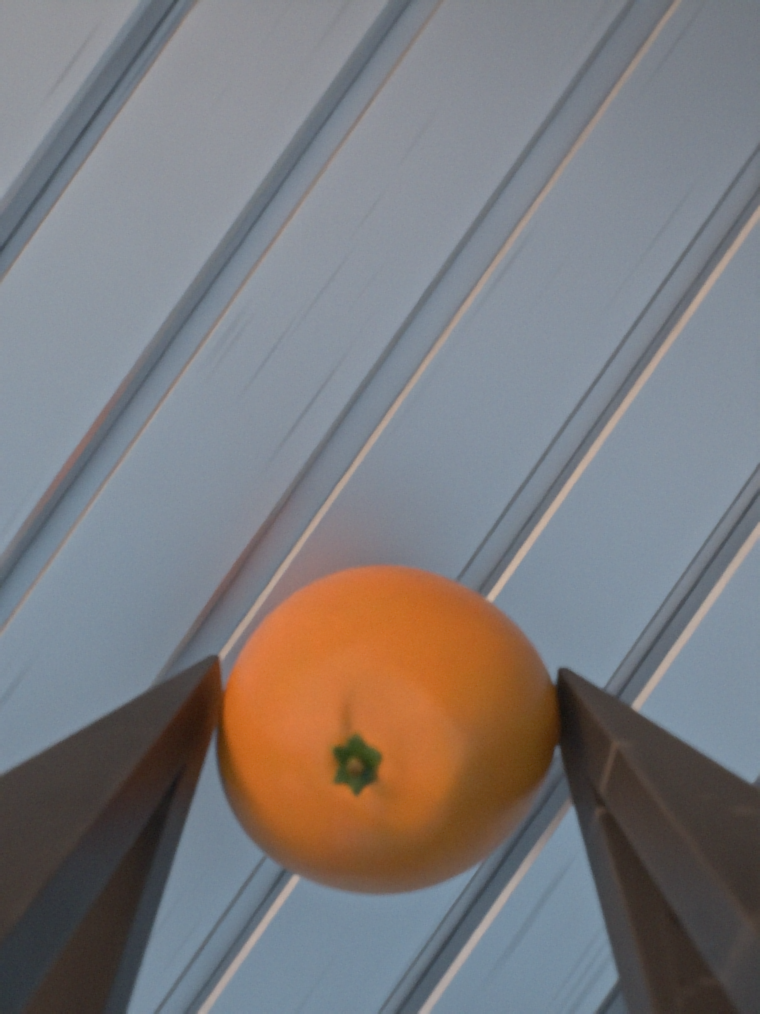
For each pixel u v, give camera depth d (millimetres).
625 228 213
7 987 73
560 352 213
